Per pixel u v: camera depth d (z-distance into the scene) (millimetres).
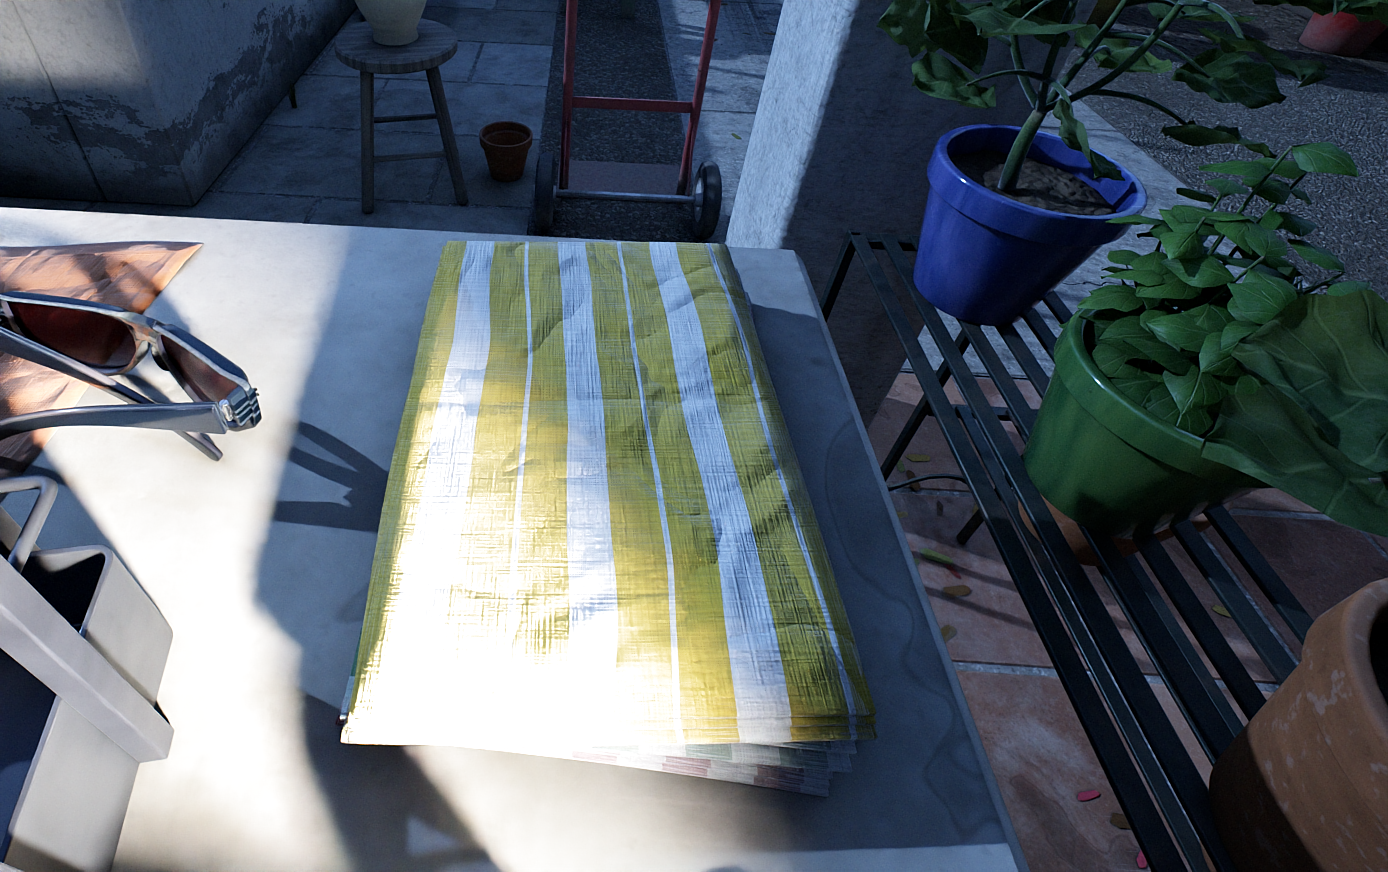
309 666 232
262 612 246
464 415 270
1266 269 379
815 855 197
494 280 334
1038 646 1005
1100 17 2817
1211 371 351
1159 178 2065
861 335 990
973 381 581
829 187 833
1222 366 350
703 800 206
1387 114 2459
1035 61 720
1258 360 239
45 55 1556
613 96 2403
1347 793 274
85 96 1618
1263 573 455
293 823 200
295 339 351
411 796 205
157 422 268
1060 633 421
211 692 225
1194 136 481
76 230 417
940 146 604
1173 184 2040
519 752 214
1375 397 230
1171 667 408
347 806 203
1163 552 465
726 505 243
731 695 197
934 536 1137
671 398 280
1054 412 465
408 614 212
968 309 625
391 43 1623
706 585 221
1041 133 629
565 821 202
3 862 149
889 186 827
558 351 298
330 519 274
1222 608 1054
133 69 1566
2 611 143
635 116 2288
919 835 201
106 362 335
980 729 920
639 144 2141
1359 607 294
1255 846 322
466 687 196
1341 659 280
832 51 737
